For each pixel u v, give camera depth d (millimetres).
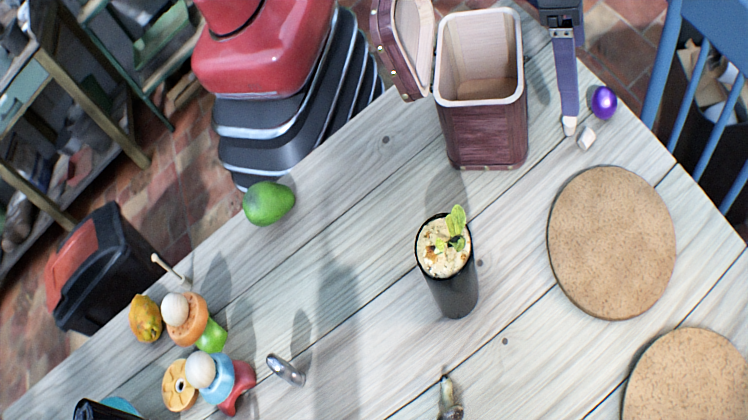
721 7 395
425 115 749
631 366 430
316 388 638
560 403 461
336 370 635
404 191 707
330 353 652
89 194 2701
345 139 815
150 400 778
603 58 1377
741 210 850
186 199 2180
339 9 1147
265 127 1072
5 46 1794
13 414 972
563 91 464
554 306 514
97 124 2290
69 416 867
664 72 547
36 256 2756
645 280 449
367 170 761
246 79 976
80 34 2407
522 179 610
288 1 962
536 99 649
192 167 2265
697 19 444
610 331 461
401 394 573
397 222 690
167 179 2331
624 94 1282
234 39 998
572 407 451
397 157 742
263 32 954
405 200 699
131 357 849
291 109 1048
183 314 689
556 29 409
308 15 943
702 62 462
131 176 2526
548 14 405
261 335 725
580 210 533
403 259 658
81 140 2291
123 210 2423
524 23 721
